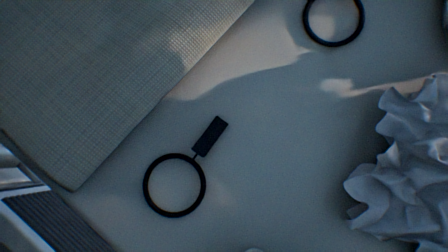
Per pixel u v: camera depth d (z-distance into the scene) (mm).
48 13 356
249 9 368
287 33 365
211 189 348
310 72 361
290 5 368
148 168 346
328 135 354
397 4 369
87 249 514
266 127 355
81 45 350
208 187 348
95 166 333
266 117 356
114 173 350
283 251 342
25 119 339
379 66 362
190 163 343
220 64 362
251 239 343
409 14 368
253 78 360
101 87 331
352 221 318
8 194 494
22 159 352
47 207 531
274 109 357
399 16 367
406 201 336
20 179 819
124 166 350
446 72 361
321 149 353
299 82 360
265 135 354
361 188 341
